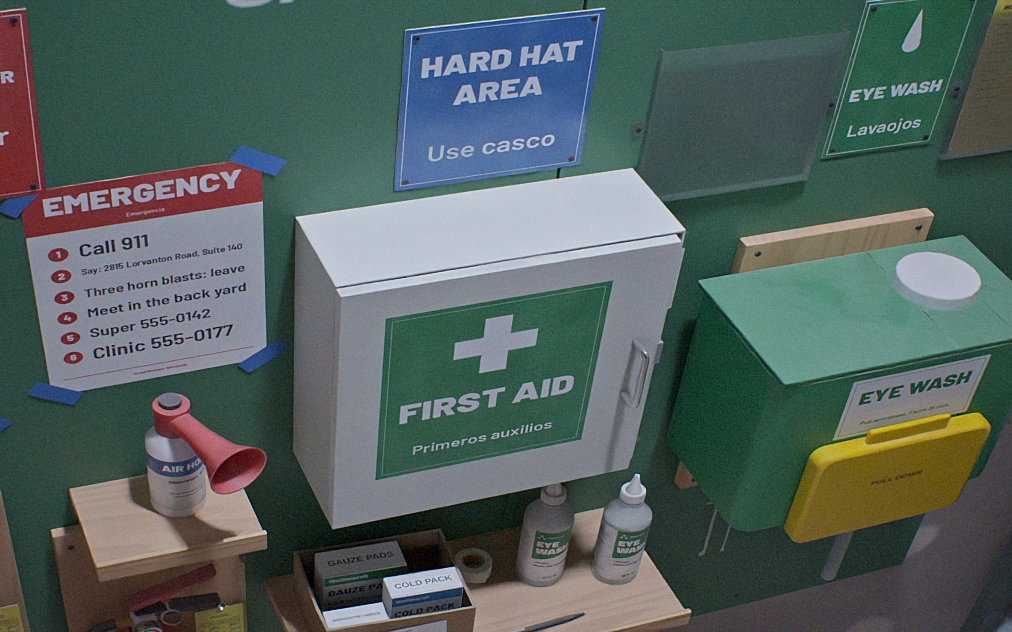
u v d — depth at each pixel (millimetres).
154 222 1813
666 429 2436
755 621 2991
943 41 2046
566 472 2155
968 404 2215
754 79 1982
